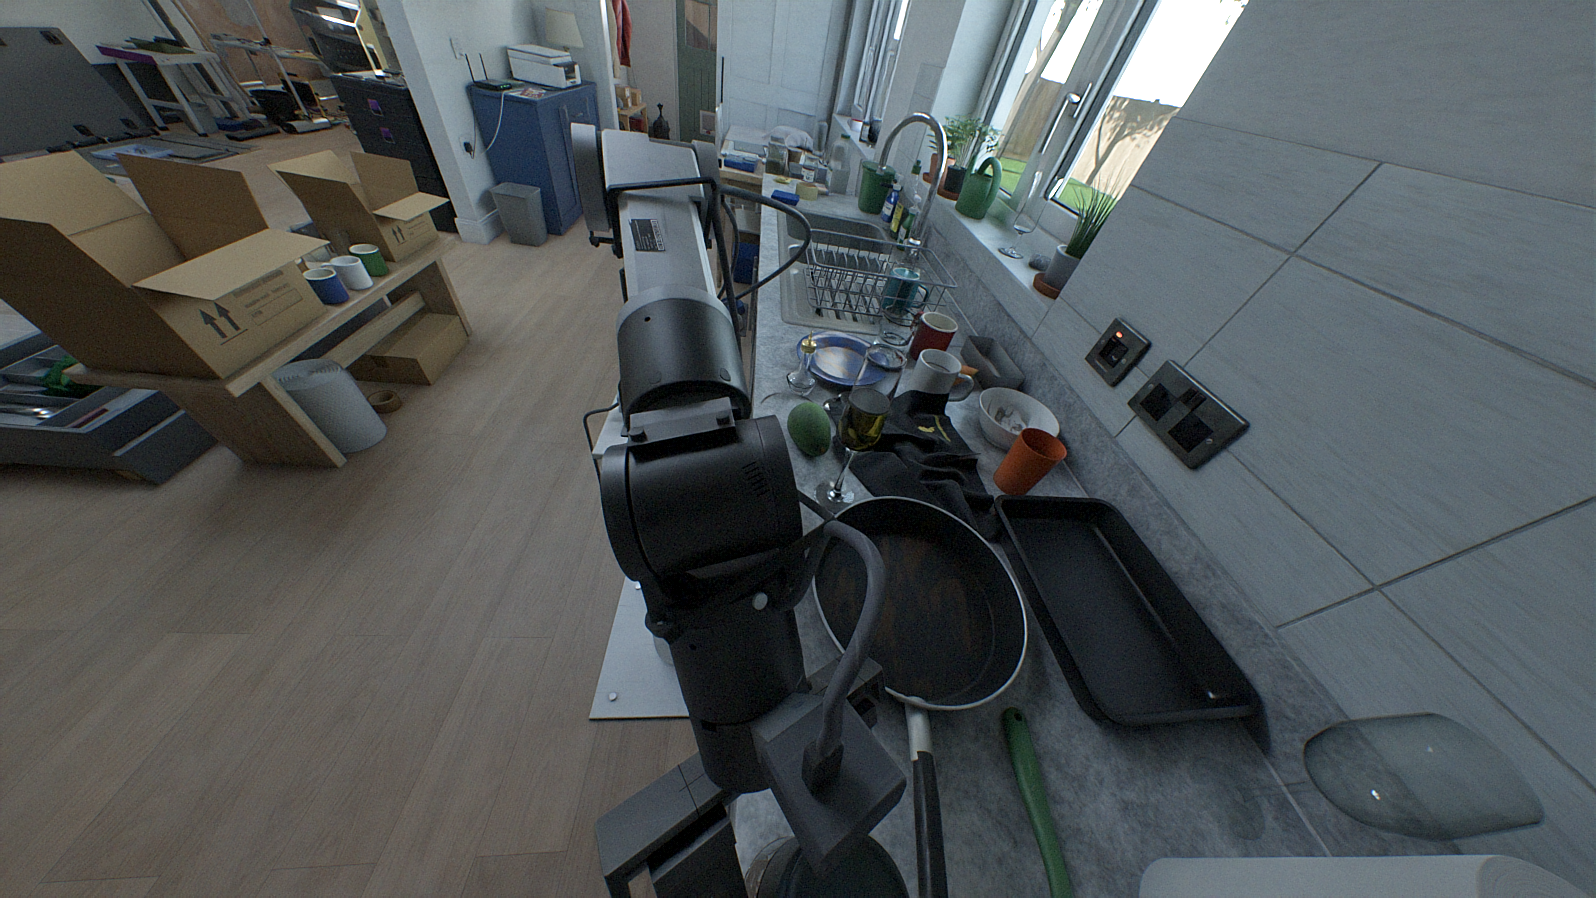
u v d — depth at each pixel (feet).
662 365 0.557
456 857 2.954
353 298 4.877
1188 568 1.807
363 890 2.779
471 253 9.045
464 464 5.265
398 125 8.125
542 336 7.410
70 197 3.455
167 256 4.015
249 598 3.843
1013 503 2.048
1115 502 2.180
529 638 4.015
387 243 5.413
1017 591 1.642
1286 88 1.653
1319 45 1.563
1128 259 2.267
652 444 0.502
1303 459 1.496
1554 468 1.028
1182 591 1.822
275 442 4.589
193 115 10.610
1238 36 1.839
